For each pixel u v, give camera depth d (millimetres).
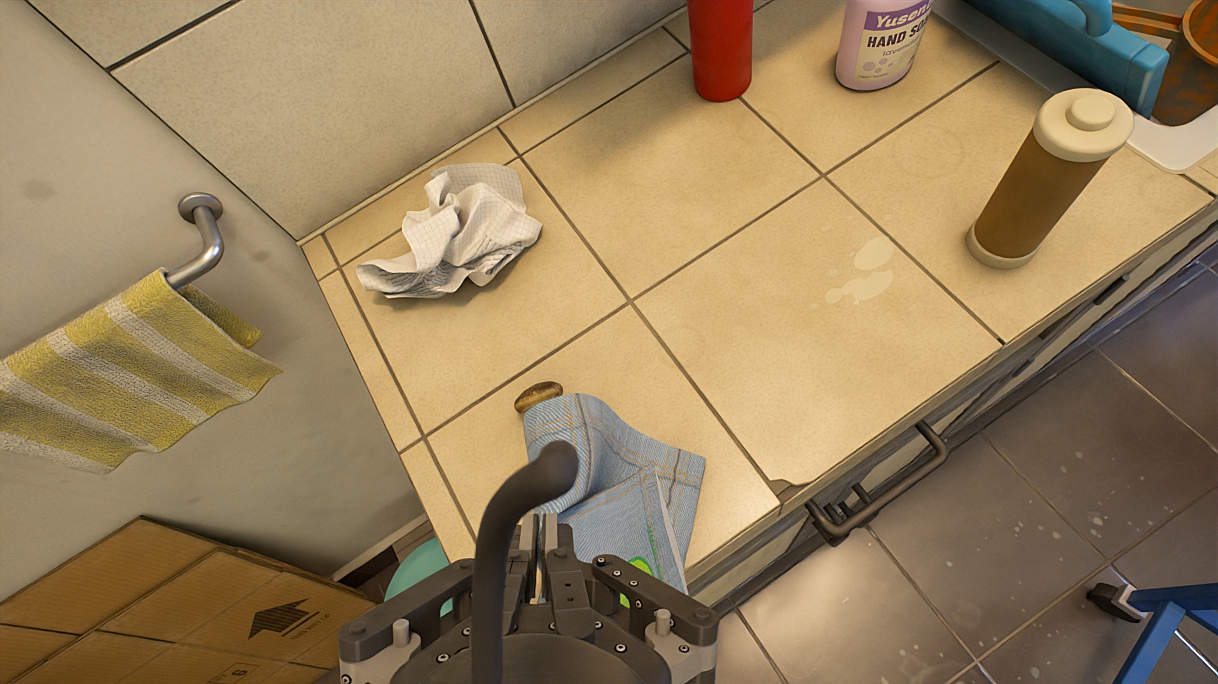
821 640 1147
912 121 543
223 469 808
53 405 511
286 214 571
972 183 509
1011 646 1096
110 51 413
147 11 408
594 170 579
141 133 465
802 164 544
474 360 520
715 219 536
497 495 81
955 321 466
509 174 551
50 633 832
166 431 596
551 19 569
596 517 322
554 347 512
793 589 1189
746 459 451
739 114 577
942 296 475
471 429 496
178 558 856
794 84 581
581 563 252
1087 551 1135
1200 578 1093
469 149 616
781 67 591
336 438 893
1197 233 734
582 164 584
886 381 456
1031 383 1267
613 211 557
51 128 434
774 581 1200
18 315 518
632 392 486
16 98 413
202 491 818
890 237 503
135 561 822
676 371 487
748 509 437
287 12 450
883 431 447
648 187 561
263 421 780
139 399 557
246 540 967
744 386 473
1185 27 709
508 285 544
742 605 1192
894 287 484
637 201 557
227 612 973
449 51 539
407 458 495
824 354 472
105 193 483
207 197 523
